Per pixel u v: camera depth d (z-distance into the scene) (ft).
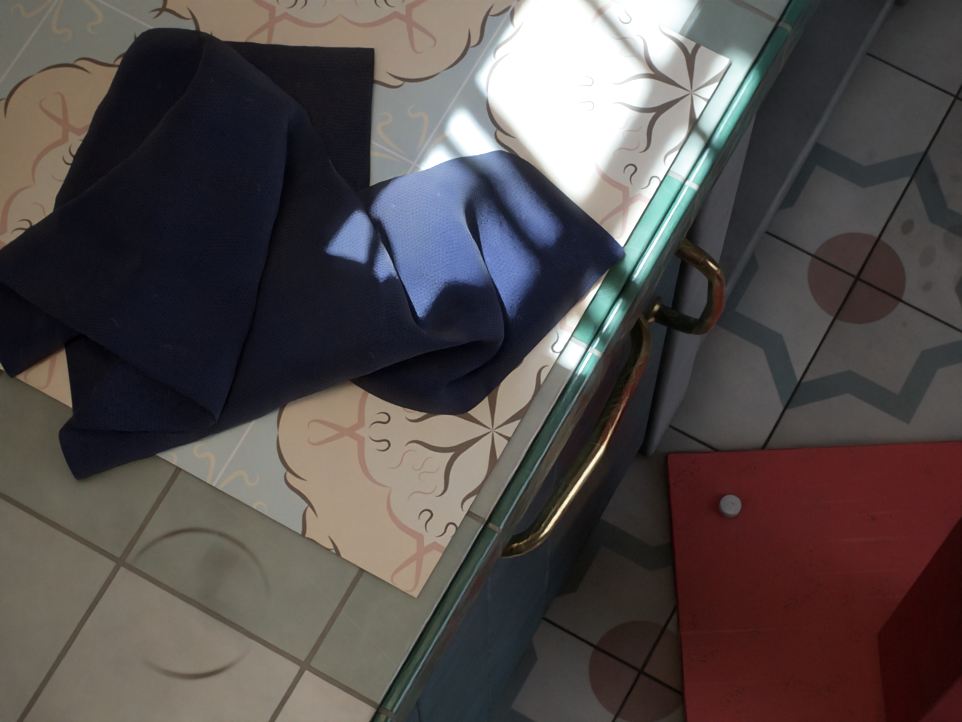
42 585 3.606
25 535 3.631
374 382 3.672
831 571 6.464
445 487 3.649
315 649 3.573
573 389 3.708
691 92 3.867
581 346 3.730
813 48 6.841
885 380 6.685
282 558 3.619
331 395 3.698
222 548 3.624
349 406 3.692
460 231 3.691
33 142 3.839
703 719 6.332
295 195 3.781
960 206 6.858
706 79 3.874
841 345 6.719
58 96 3.866
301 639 3.578
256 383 3.648
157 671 3.562
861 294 6.770
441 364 3.665
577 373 3.718
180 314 3.662
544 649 6.436
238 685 3.555
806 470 6.557
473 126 3.847
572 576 6.502
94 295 3.667
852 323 6.741
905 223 6.841
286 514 3.636
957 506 6.523
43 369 3.713
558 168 3.823
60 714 3.541
